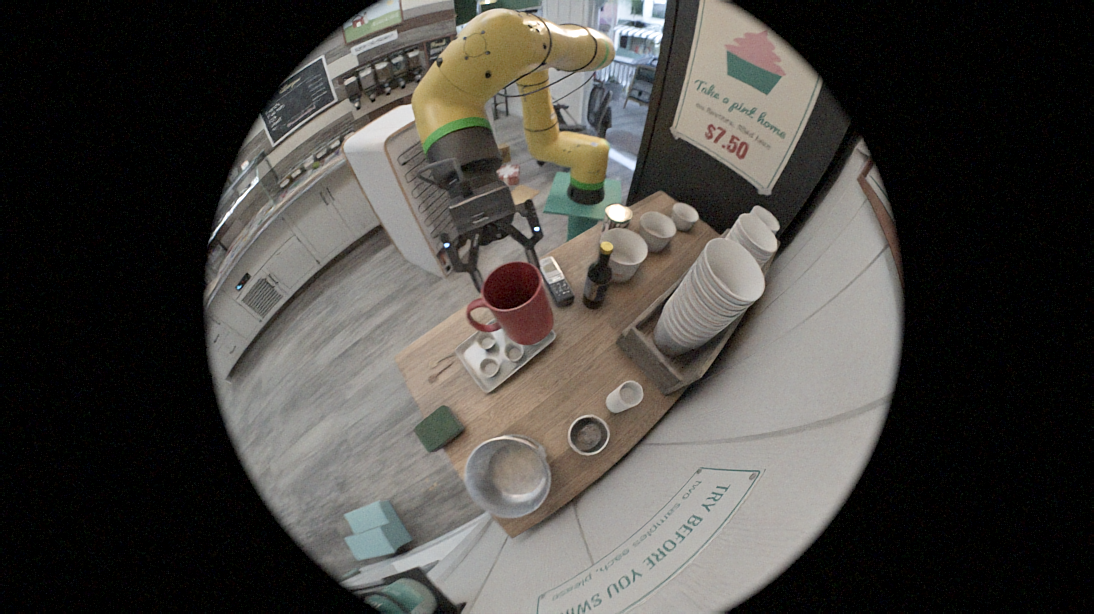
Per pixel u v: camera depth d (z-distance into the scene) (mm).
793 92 284
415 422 1262
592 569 160
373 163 940
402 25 925
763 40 228
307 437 1086
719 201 759
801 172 427
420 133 264
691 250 727
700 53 421
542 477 431
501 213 250
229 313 937
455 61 183
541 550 281
